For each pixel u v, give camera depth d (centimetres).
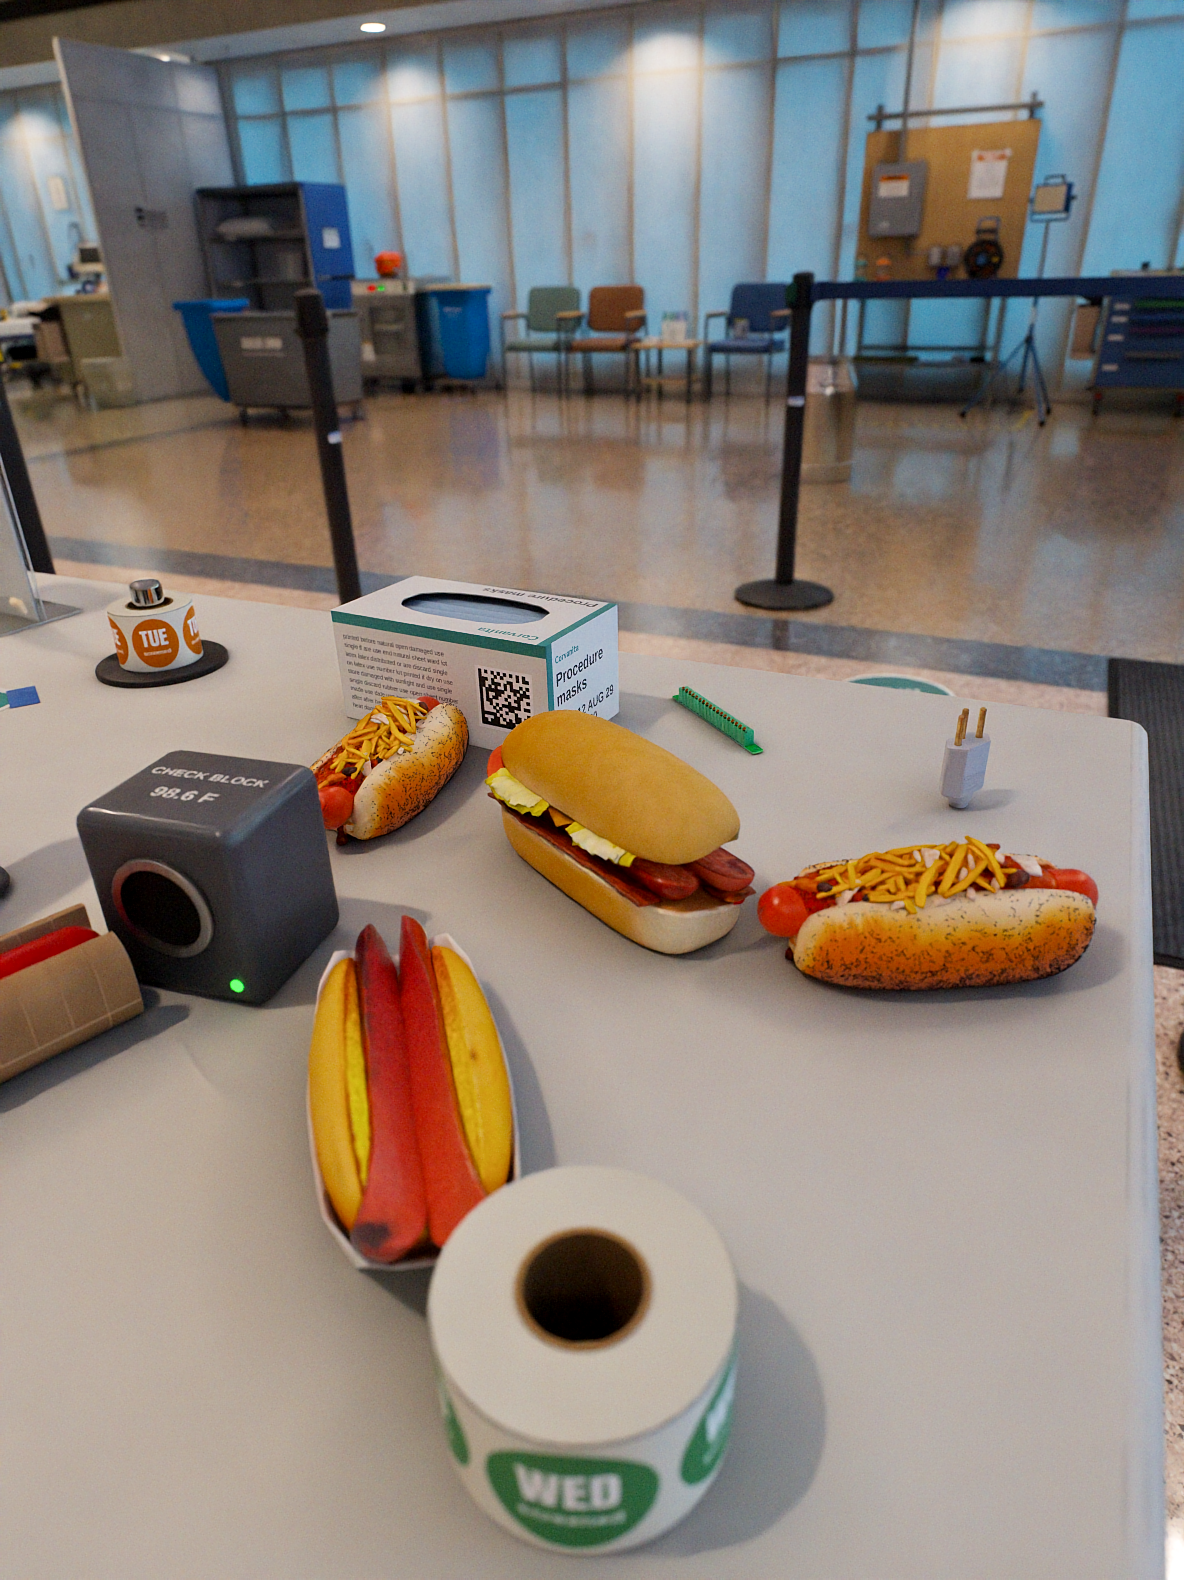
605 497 505.8
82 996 43.7
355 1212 33.0
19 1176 38.8
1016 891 46.2
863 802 63.5
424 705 66.2
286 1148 39.7
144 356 931.6
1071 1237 35.2
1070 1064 42.7
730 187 805.5
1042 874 48.0
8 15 921.0
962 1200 36.7
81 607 105.4
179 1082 43.1
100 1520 28.0
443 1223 32.9
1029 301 752.3
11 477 182.9
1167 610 326.5
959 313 774.9
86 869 58.8
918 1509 27.7
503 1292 28.3
